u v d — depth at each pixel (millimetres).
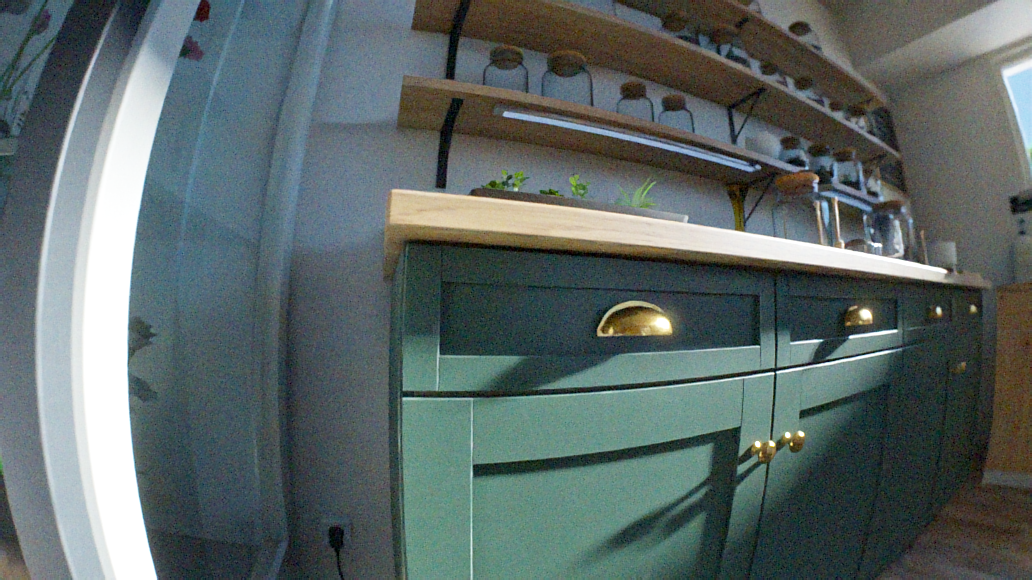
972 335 955
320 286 876
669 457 476
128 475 202
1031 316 862
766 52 1377
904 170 1881
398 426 398
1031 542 455
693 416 484
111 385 200
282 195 747
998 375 987
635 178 1161
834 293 610
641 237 433
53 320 145
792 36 1249
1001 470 860
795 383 553
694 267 507
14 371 120
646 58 1107
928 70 1556
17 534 99
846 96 1547
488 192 456
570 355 446
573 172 1101
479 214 381
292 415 821
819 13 1772
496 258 429
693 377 489
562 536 422
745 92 1215
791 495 545
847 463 606
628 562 443
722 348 514
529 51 1108
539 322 443
